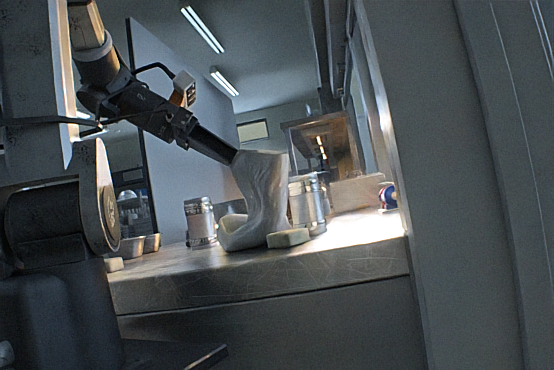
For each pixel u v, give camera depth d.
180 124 0.513
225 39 4.483
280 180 0.507
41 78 0.275
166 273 0.414
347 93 3.197
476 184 0.314
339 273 0.387
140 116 0.555
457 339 0.311
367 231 0.490
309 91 7.305
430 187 0.319
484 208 0.312
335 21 2.029
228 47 4.723
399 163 0.326
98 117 0.572
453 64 0.320
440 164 0.319
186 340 0.405
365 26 0.351
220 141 0.580
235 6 3.767
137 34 1.473
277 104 7.842
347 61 2.413
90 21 0.442
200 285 0.405
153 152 1.453
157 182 1.441
